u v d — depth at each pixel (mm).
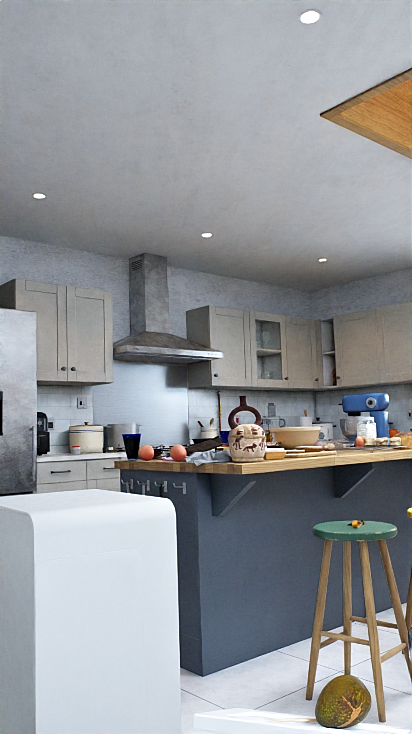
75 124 3093
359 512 3529
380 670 2288
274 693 2519
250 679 2668
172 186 3915
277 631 3024
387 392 6252
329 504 3367
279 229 4830
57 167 3584
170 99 2889
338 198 4213
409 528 3833
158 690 1537
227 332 5744
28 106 2910
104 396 5206
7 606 1537
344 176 3845
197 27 2379
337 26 2400
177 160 3542
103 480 4439
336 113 3039
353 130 3219
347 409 4230
